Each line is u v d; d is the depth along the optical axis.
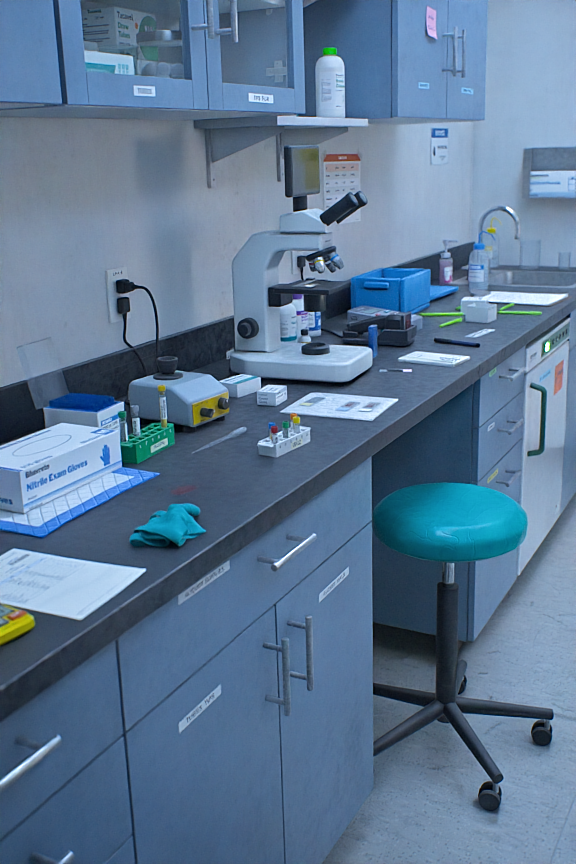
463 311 3.044
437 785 2.238
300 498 1.548
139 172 2.152
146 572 1.239
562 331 3.237
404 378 2.232
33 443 1.569
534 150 4.076
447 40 2.883
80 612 1.134
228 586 1.422
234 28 1.774
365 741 1.998
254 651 1.517
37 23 1.390
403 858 2.012
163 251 2.263
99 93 1.525
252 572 1.483
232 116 2.129
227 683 1.450
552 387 3.196
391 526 2.134
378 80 2.604
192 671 1.356
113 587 1.197
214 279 2.472
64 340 1.990
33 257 1.884
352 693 1.905
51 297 1.942
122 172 2.099
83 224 2.004
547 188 4.002
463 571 2.624
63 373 1.957
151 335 2.256
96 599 1.166
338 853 2.032
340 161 3.049
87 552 1.308
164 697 1.299
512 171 4.144
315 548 1.679
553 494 3.391
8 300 1.837
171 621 1.295
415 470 2.612
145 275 2.211
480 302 3.019
